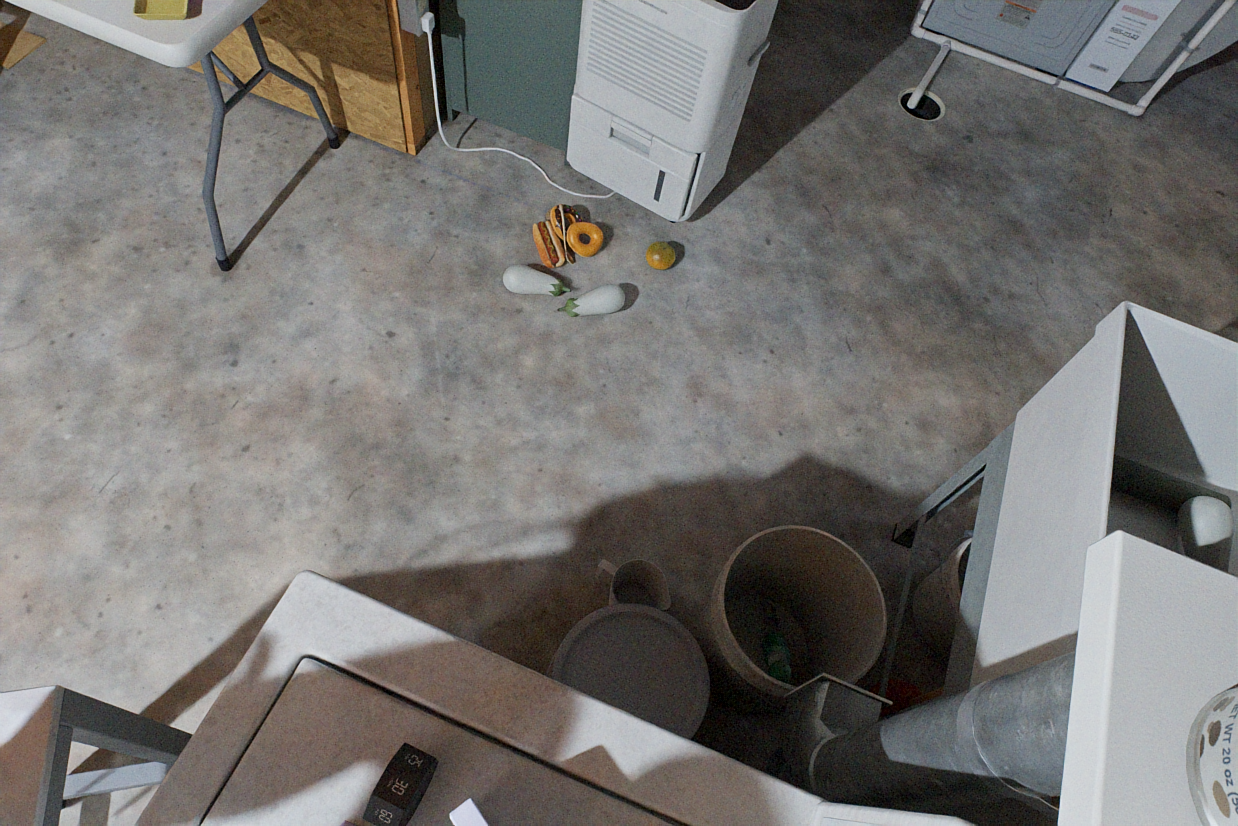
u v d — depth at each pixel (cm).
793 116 259.8
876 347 217.7
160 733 105.1
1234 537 136.6
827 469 197.2
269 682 73.1
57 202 206.8
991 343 223.6
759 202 238.7
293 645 74.9
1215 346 118.7
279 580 167.3
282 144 226.2
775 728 165.6
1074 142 272.0
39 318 189.8
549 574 175.5
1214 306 242.1
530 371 200.0
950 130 266.6
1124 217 256.6
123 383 184.4
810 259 230.2
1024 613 110.7
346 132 231.6
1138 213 258.4
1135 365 126.5
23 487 169.8
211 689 155.5
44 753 78.4
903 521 187.1
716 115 192.0
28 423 176.9
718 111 191.4
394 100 213.2
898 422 206.7
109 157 216.1
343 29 199.6
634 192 221.1
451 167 230.0
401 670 75.1
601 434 194.0
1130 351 124.8
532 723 74.3
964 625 130.9
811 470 196.5
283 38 210.0
